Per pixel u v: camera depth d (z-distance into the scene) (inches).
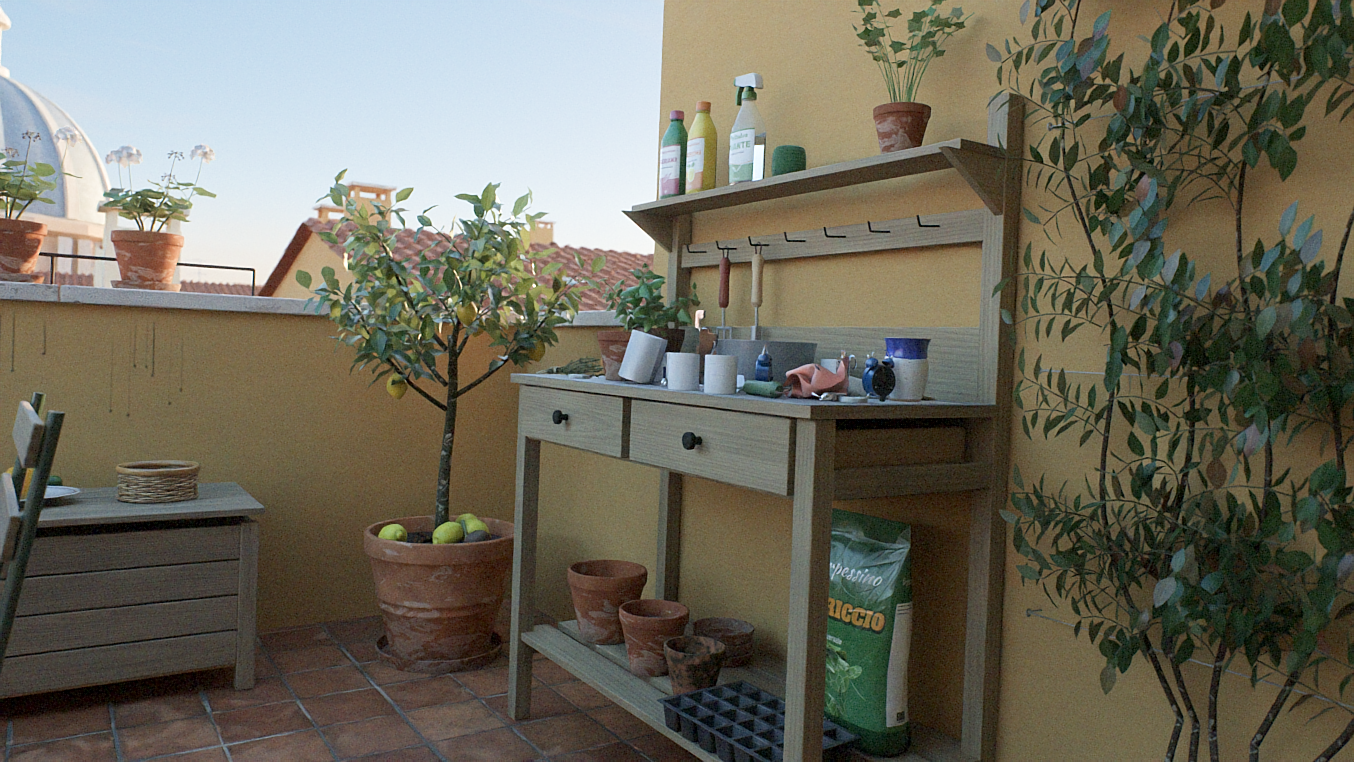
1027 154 67.46
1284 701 51.13
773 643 89.40
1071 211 64.44
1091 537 58.82
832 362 75.84
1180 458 57.84
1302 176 52.59
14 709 90.59
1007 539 68.05
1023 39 67.98
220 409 114.63
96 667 90.60
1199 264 57.18
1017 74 62.40
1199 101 57.43
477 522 109.87
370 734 88.07
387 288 111.99
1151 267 49.94
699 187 92.30
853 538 71.23
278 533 118.78
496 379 134.38
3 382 102.61
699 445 66.75
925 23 68.85
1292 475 52.63
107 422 108.13
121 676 91.79
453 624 105.42
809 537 57.65
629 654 82.48
